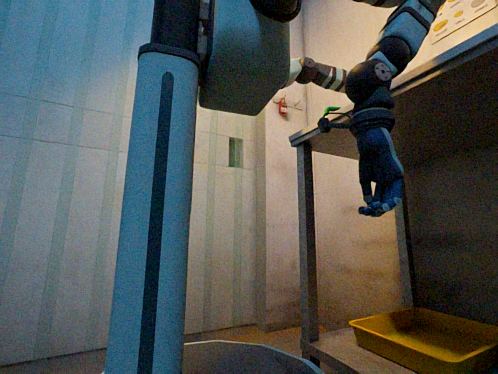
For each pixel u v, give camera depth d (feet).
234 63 1.569
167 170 1.298
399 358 2.009
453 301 3.048
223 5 1.491
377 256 3.989
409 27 1.387
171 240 1.243
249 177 5.398
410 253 3.363
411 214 3.590
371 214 1.209
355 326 2.332
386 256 3.856
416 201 3.547
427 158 3.306
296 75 2.832
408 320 2.808
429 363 1.816
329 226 4.960
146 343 1.125
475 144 2.780
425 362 1.839
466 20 3.214
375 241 4.047
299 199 2.784
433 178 3.381
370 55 1.404
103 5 4.625
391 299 3.718
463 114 2.097
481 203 2.907
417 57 3.736
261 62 1.593
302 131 2.746
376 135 1.214
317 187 5.376
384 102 1.237
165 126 1.336
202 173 4.936
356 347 2.329
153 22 1.521
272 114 5.450
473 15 3.152
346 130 2.457
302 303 2.567
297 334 4.460
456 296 3.027
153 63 1.383
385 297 3.802
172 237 1.247
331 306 4.701
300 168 2.823
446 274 3.139
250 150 5.527
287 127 5.577
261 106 2.042
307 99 5.971
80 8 4.433
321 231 5.139
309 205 2.712
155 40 1.476
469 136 2.558
